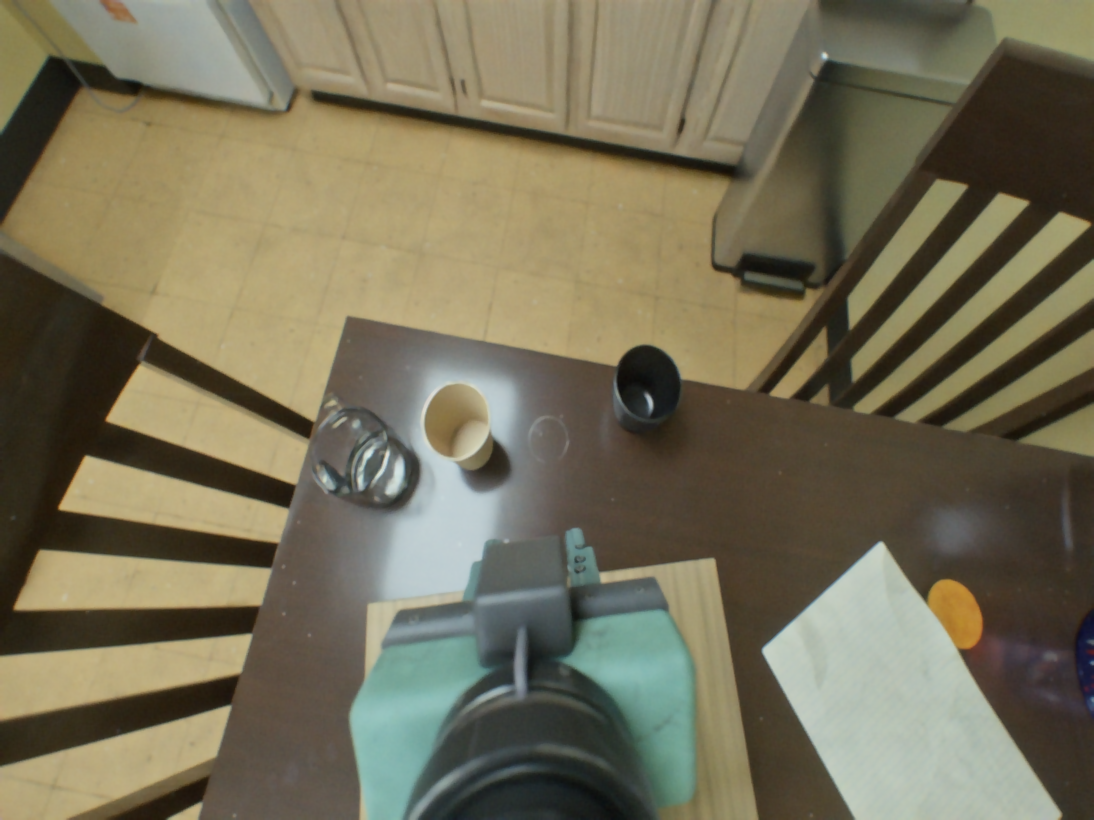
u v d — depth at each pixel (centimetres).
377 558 50.1
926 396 102.4
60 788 105.9
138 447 42.8
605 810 9.5
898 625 50.0
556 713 9.9
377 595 49.0
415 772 12.3
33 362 34.8
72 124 159.3
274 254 147.6
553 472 53.5
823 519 53.0
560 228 154.4
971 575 51.8
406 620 15.6
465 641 14.1
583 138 160.3
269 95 152.6
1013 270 85.1
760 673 48.2
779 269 143.3
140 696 43.9
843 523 53.0
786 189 117.9
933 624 49.5
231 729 45.1
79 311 36.5
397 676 12.9
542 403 55.8
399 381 55.9
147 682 112.5
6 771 106.4
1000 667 49.2
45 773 106.6
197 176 155.0
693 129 142.4
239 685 46.2
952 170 49.5
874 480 54.6
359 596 48.9
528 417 55.2
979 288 58.5
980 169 48.9
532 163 161.7
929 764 46.4
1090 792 46.2
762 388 83.5
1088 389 59.5
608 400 56.2
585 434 54.9
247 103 160.4
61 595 117.3
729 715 46.0
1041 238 80.5
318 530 50.7
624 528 51.9
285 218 151.6
